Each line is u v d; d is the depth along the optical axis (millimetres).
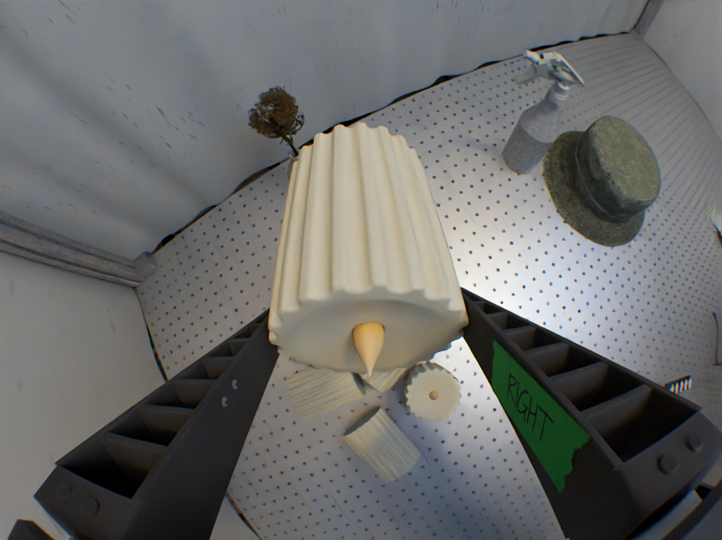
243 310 543
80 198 356
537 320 476
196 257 575
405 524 434
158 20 214
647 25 468
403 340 126
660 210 472
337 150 132
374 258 93
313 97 491
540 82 562
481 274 504
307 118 532
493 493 426
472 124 558
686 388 374
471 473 441
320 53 404
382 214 109
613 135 390
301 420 494
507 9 422
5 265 244
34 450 177
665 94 515
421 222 114
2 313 217
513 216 514
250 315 539
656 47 524
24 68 127
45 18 99
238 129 459
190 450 53
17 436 161
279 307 99
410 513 438
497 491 426
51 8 95
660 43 489
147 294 577
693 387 379
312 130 570
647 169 370
